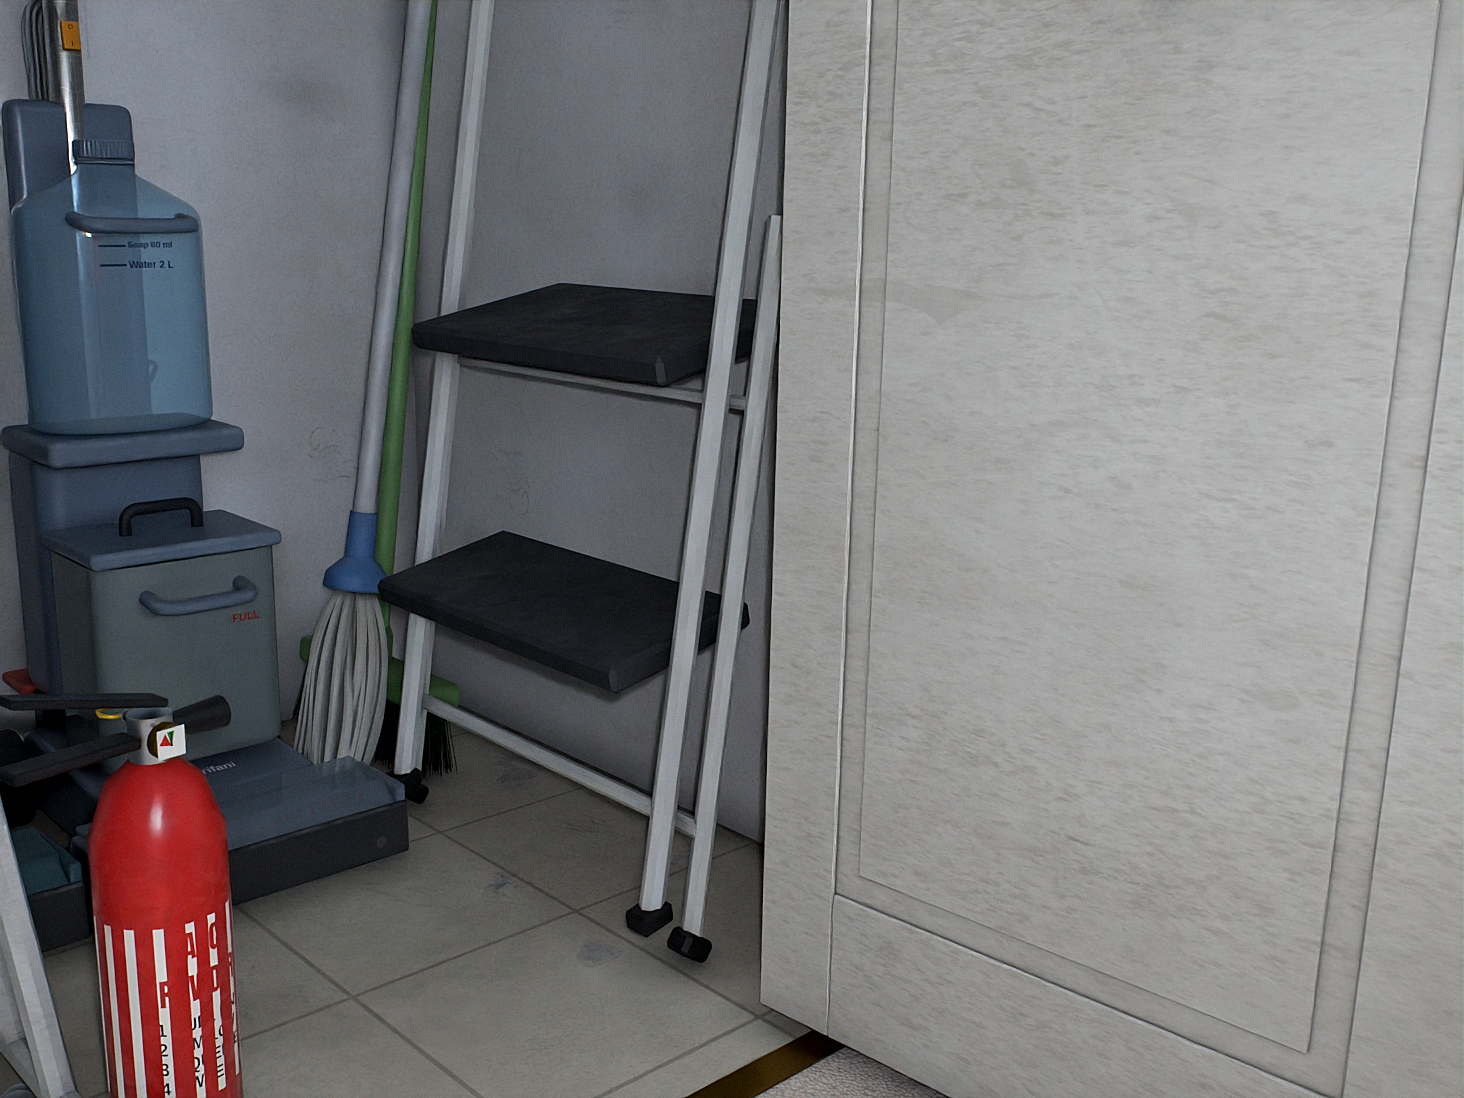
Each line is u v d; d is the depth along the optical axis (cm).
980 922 100.7
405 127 155.2
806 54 99.2
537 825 153.3
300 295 173.5
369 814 140.6
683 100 142.9
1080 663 92.2
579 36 152.9
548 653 125.0
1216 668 86.0
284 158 169.0
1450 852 78.4
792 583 107.5
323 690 156.4
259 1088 107.0
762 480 142.5
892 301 97.7
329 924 131.4
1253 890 86.6
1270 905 86.0
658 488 154.1
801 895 111.9
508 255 167.6
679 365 117.7
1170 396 85.3
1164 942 91.2
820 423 103.4
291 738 176.3
